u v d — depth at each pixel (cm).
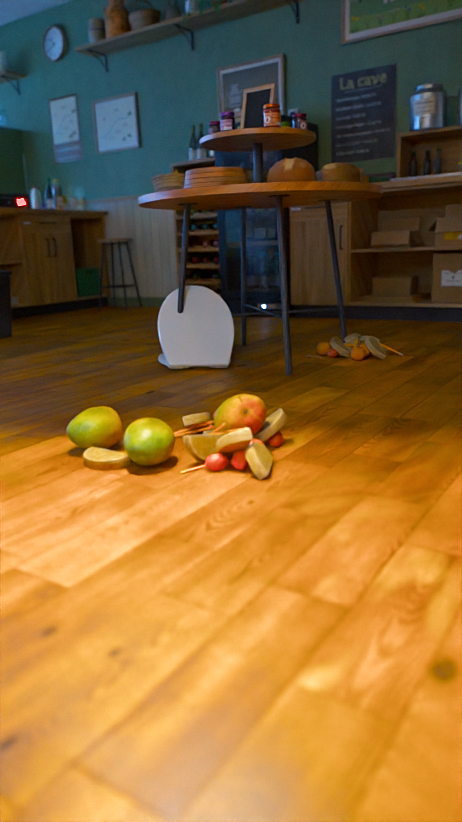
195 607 95.8
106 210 610.6
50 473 156.9
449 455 158.0
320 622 90.7
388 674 79.2
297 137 269.1
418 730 70.0
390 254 468.3
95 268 613.5
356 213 431.9
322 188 237.3
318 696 75.9
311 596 97.5
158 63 541.9
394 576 102.3
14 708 76.0
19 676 81.7
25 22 614.3
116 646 87.1
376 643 85.4
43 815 61.3
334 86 463.0
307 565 106.9
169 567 108.1
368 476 146.2
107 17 530.0
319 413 201.9
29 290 544.1
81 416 168.9
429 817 59.4
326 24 456.4
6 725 73.3
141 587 102.1
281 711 73.7
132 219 595.4
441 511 125.8
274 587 100.4
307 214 438.7
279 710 73.9
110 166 596.9
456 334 354.6
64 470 158.6
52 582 104.8
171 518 127.8
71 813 61.4
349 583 100.7
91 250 627.4
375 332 375.3
